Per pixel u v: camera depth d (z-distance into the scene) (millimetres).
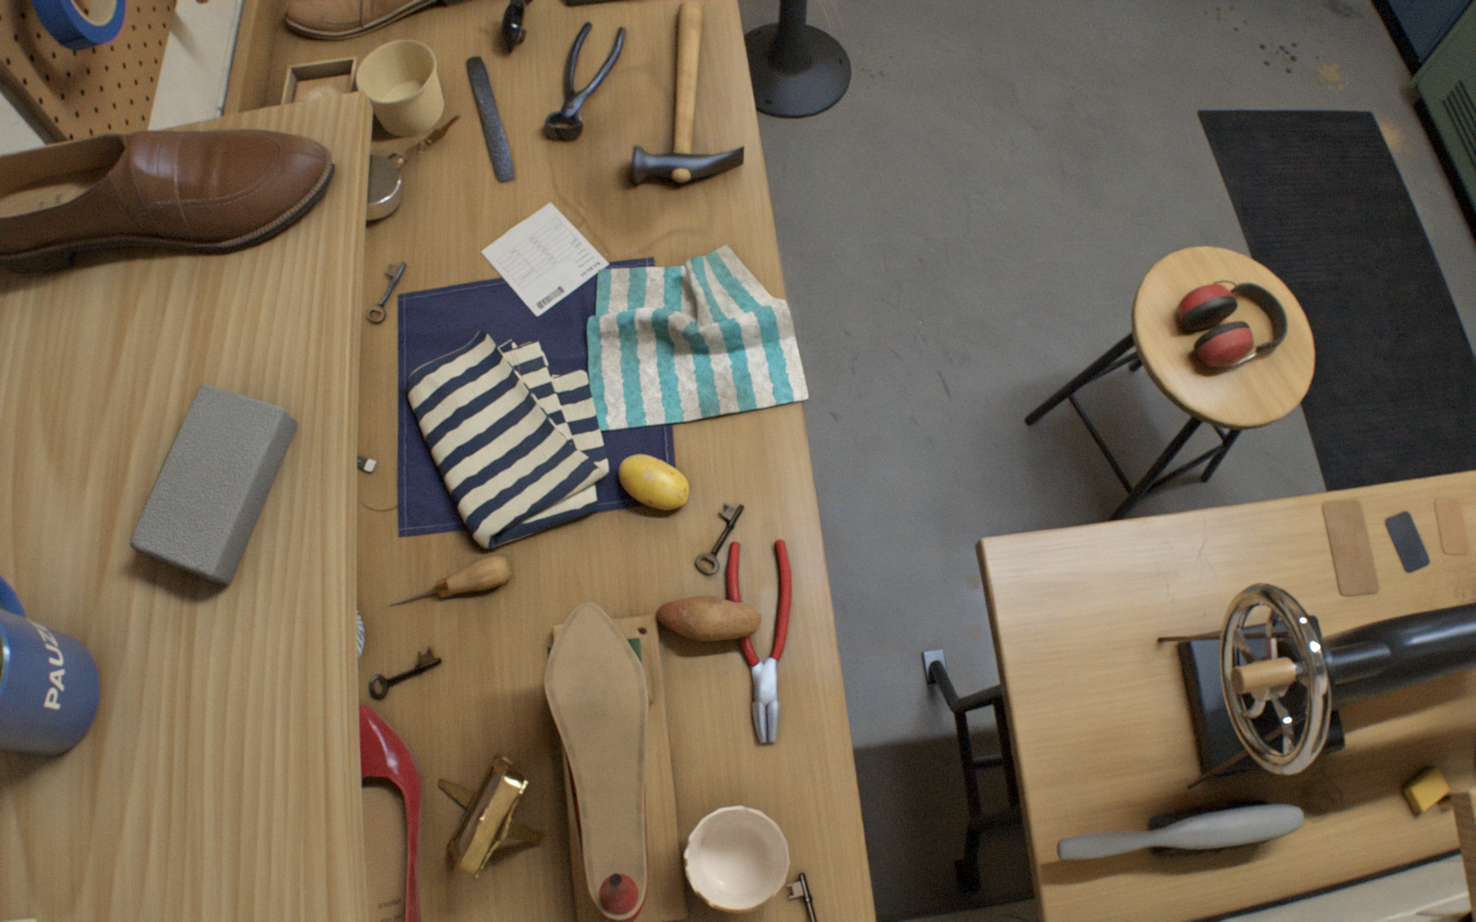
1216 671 1055
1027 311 2093
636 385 1040
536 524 982
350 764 538
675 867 875
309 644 556
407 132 1151
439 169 1142
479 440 1007
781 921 874
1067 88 2300
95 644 555
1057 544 1136
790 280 2115
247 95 1124
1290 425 2008
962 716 1668
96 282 639
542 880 885
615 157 1145
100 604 563
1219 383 1468
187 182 610
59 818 519
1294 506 1150
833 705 939
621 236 1109
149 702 544
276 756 535
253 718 542
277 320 627
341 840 520
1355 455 1979
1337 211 2190
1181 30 2378
